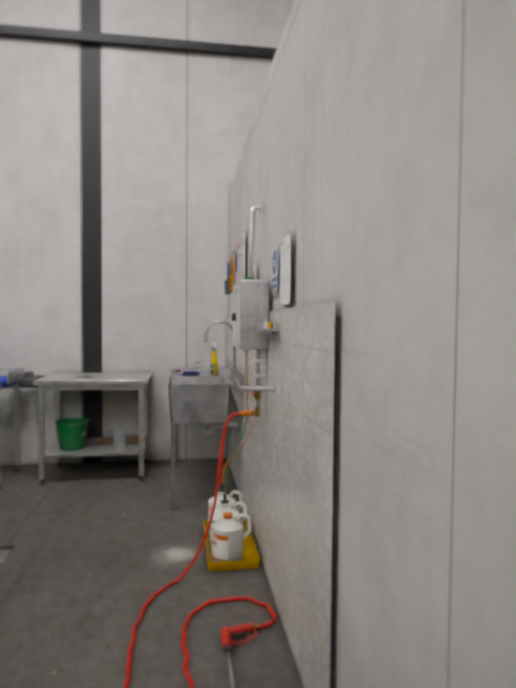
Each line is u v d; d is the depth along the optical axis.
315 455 1.752
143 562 2.897
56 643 2.160
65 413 4.898
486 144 0.809
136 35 4.853
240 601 2.499
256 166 3.300
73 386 4.275
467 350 0.862
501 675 0.769
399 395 1.130
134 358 4.971
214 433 5.114
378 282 1.252
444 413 0.937
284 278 2.265
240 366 3.978
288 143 2.312
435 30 0.973
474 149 0.843
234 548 2.822
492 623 0.791
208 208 5.016
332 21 1.640
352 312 1.442
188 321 5.032
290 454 2.152
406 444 1.094
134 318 4.956
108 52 4.823
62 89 4.777
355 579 1.412
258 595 2.555
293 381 2.098
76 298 4.871
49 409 4.876
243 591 2.592
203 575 2.753
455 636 0.898
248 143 3.699
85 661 2.047
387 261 1.198
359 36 1.390
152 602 2.483
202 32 4.940
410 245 1.077
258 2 5.006
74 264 4.855
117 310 4.930
